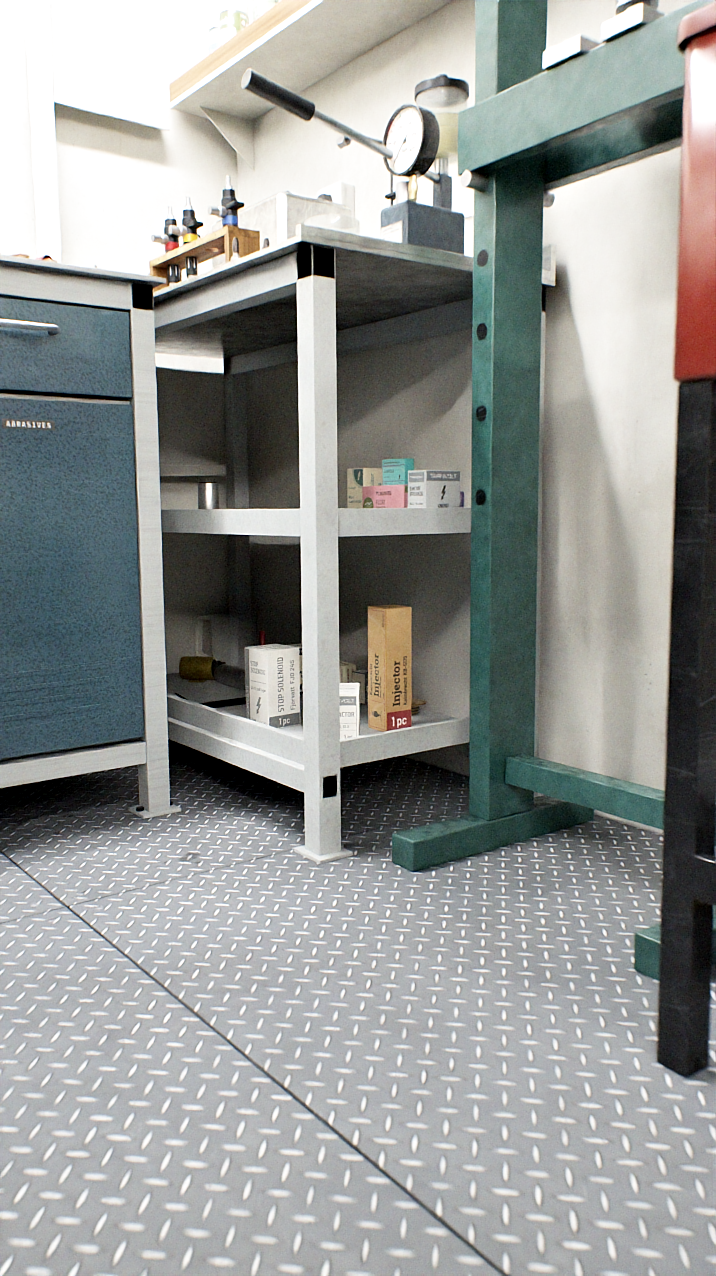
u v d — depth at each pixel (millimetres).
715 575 871
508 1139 835
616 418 1601
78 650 1608
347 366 2151
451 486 1652
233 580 2475
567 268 1656
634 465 1581
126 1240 726
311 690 1472
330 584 1454
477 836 1507
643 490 1571
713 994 1078
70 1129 854
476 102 1421
